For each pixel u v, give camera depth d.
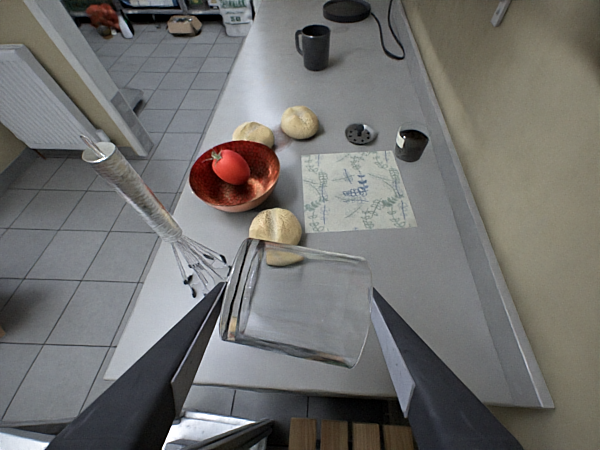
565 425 0.287
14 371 1.183
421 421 0.101
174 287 0.424
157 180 1.801
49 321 1.298
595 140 0.263
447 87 0.581
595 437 0.255
